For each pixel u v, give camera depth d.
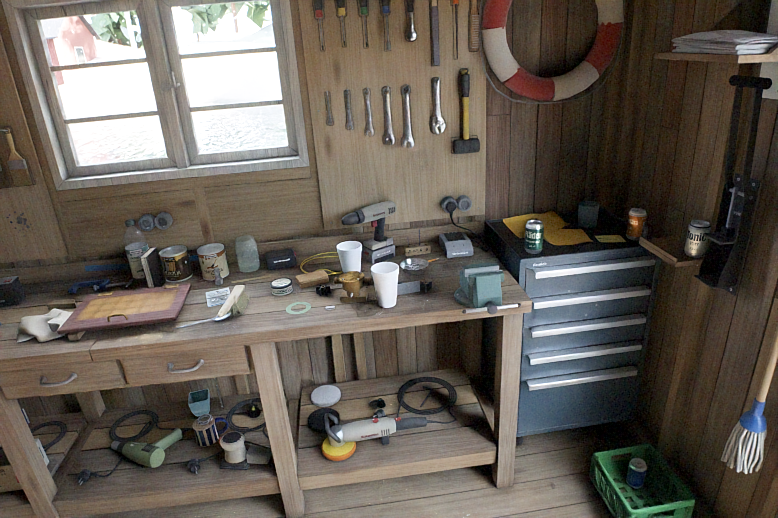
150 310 1.678
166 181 1.975
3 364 1.521
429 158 2.055
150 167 1.999
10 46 1.722
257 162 1.992
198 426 2.032
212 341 1.578
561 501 1.954
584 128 2.149
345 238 2.136
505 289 1.745
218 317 1.677
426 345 2.476
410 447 1.979
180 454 2.009
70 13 1.755
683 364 1.835
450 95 1.969
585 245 1.904
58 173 1.911
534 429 2.120
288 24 1.815
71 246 2.026
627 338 1.995
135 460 1.931
